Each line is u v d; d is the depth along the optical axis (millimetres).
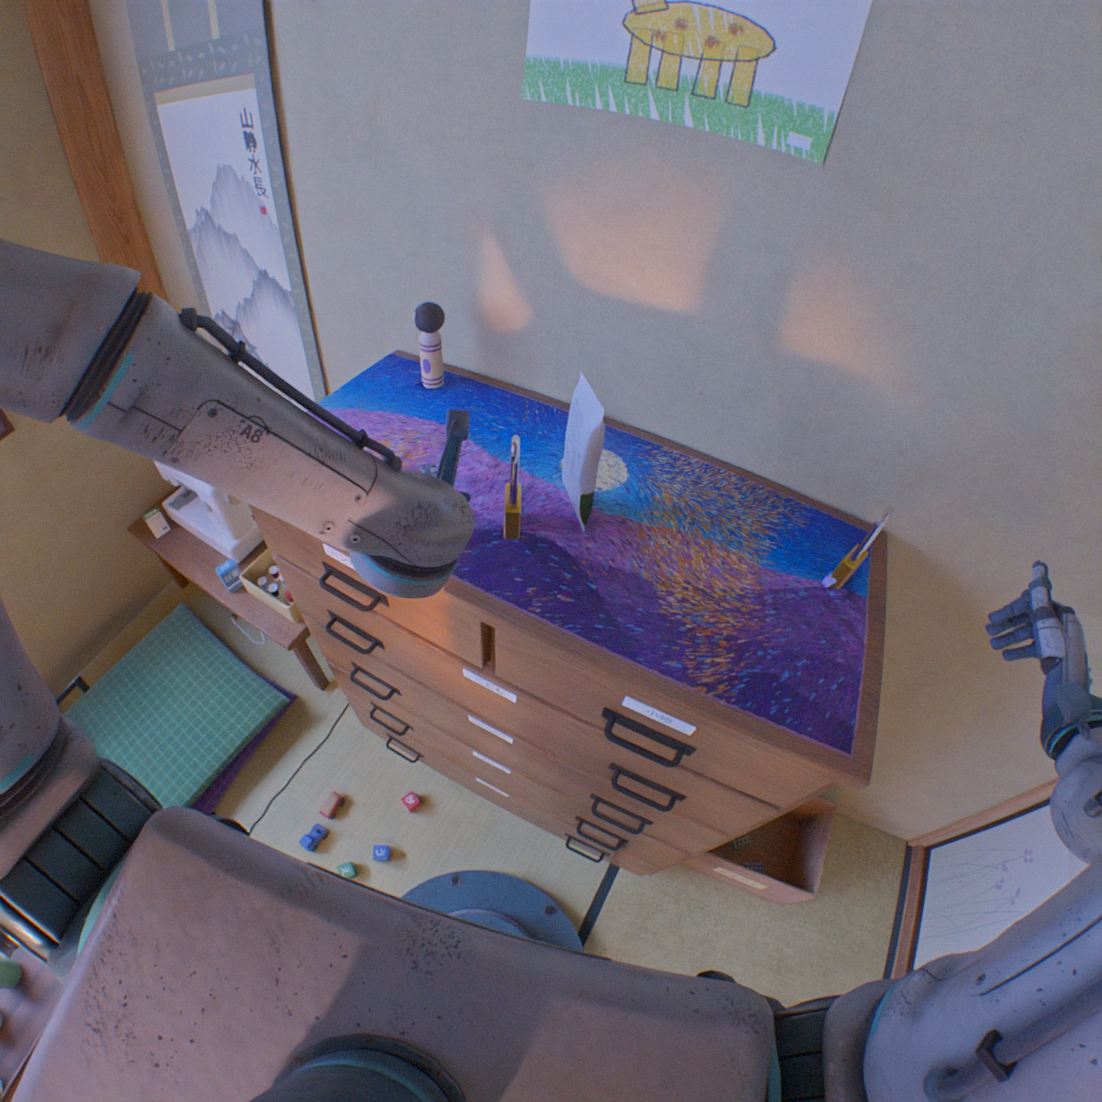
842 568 599
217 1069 108
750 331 631
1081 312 395
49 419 160
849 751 481
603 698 587
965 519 633
